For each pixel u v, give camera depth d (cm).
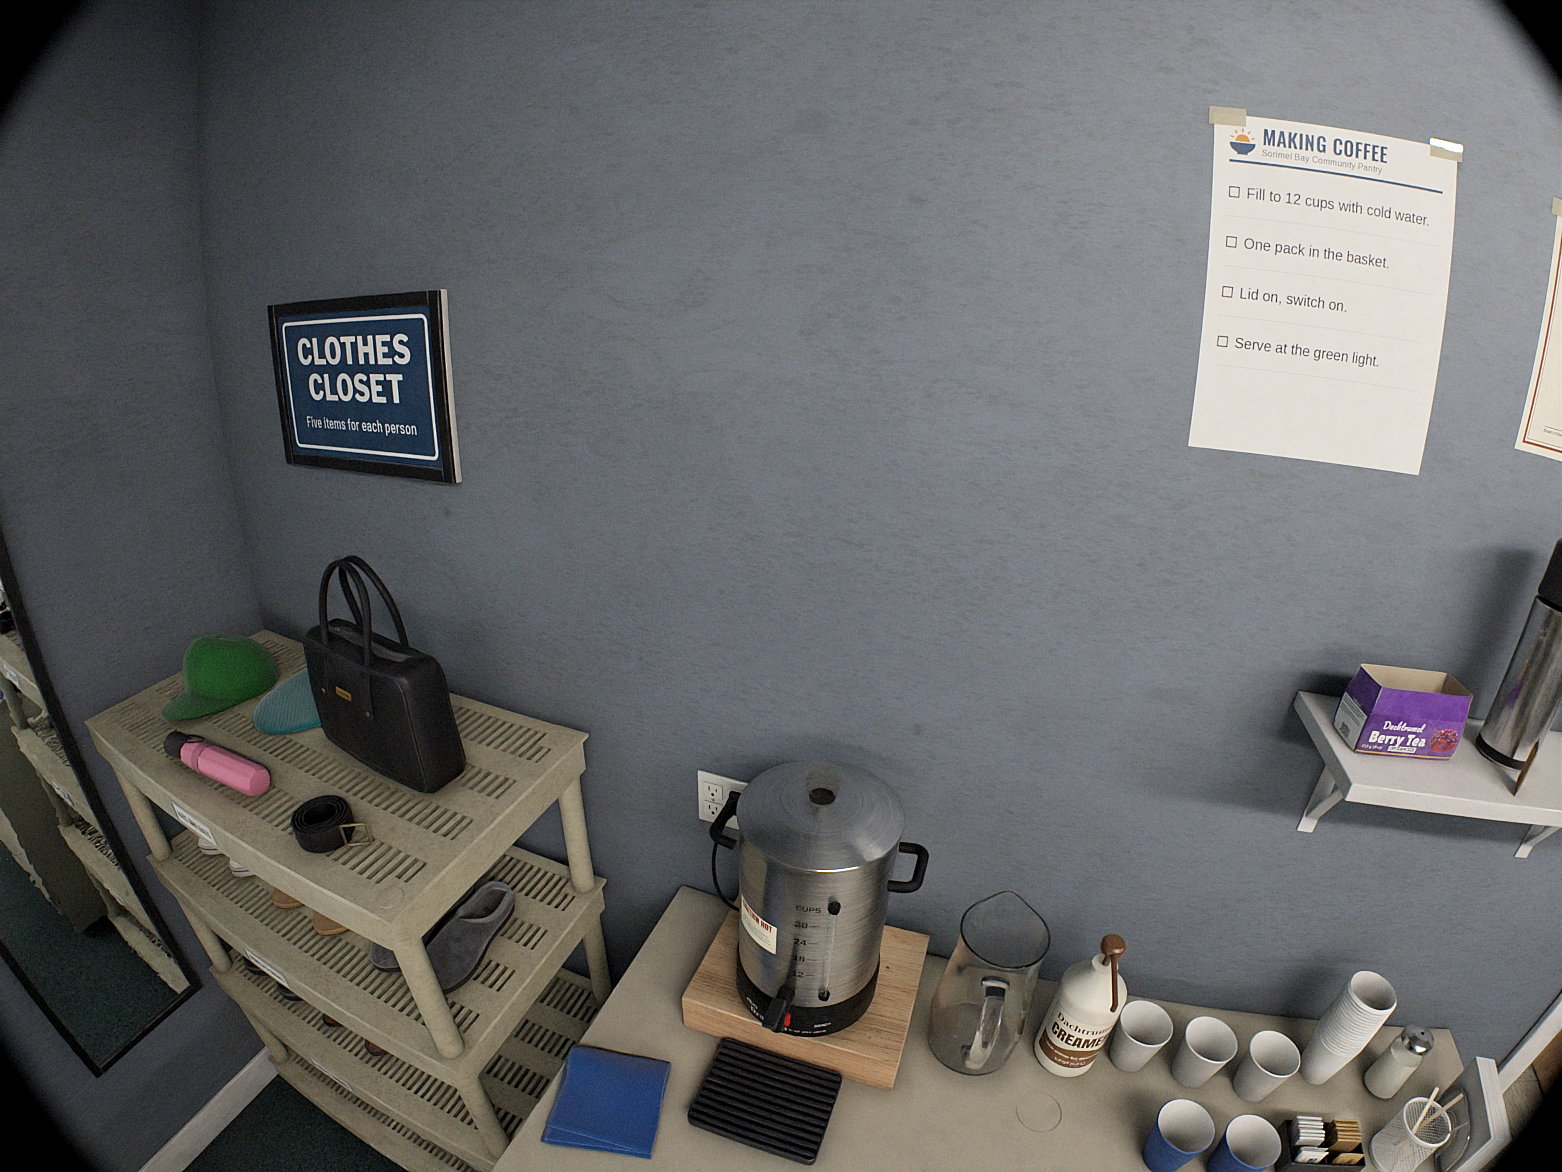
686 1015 93.6
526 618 112.3
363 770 99.3
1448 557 64.8
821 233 77.0
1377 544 67.6
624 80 77.1
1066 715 87.7
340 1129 136.3
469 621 117.3
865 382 81.6
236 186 103.1
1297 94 55.1
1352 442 65.3
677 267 83.9
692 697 106.4
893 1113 82.8
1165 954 95.4
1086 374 73.2
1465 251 53.9
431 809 93.2
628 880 127.8
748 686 102.3
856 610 92.4
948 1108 83.3
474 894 113.6
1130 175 64.3
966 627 88.2
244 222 105.2
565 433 97.5
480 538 109.8
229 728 104.8
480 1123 96.0
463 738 109.7
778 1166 75.4
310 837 80.6
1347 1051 74.2
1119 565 79.1
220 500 128.2
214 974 124.9
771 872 76.4
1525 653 56.5
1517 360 55.1
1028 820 95.0
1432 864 76.2
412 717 90.2
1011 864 98.5
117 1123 99.1
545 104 81.2
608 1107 80.6
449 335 98.3
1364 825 78.3
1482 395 58.0
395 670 89.3
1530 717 55.8
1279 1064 79.5
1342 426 65.2
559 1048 125.5
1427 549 65.5
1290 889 85.0
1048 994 100.8
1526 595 62.1
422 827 89.5
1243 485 71.2
